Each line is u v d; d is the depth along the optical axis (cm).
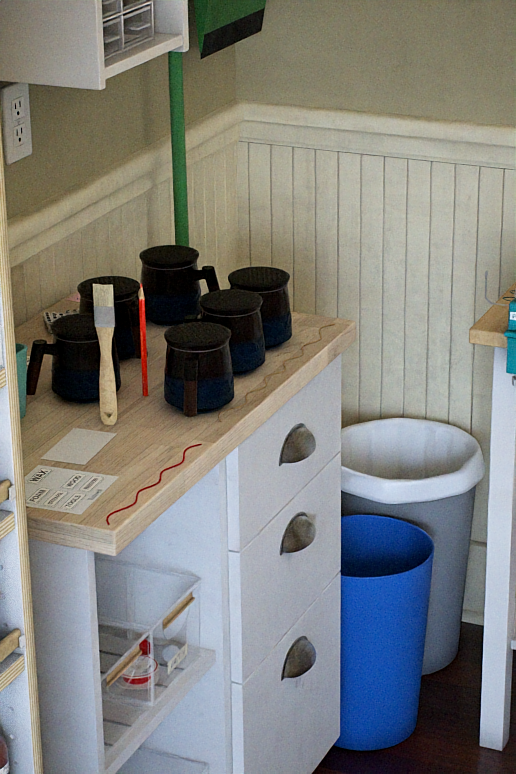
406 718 316.0
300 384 260.5
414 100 326.2
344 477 323.7
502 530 300.5
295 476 269.7
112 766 234.5
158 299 273.7
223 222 343.1
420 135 325.0
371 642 305.8
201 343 241.2
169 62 297.8
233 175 344.1
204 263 338.1
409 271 338.1
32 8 252.6
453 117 324.3
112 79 296.8
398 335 343.5
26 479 227.6
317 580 284.3
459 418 344.3
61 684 226.3
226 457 250.2
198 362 241.6
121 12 260.7
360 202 337.5
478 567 352.1
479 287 333.5
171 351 243.4
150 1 268.0
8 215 274.0
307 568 279.6
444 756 314.3
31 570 221.9
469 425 344.0
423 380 344.6
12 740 191.5
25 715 189.5
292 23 330.5
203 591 257.1
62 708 227.6
